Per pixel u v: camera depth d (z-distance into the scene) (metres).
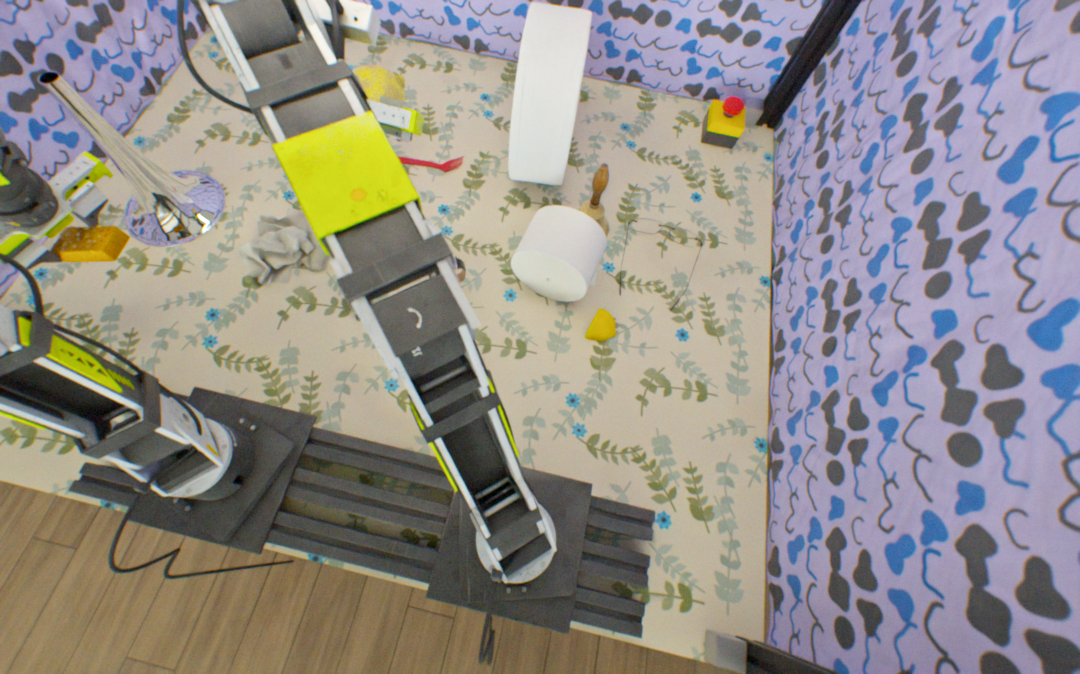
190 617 1.318
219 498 0.611
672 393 0.768
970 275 0.454
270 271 0.810
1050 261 0.385
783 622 0.618
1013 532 0.363
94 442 0.466
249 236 0.842
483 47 1.044
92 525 1.395
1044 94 0.423
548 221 0.739
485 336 0.790
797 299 0.762
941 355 0.465
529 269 0.767
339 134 0.313
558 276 0.749
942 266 0.492
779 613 0.631
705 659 0.619
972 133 0.493
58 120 0.797
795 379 0.712
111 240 0.627
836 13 0.802
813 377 0.669
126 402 0.458
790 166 0.904
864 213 0.644
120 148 0.710
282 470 0.646
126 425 0.485
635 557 0.632
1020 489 0.369
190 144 0.915
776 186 0.946
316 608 1.343
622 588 0.653
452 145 0.950
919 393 0.482
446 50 1.058
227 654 1.289
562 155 0.754
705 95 1.028
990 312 0.429
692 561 0.671
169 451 0.520
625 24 0.932
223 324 0.774
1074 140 0.391
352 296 0.283
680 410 0.758
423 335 0.286
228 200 0.869
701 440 0.740
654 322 0.817
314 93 0.324
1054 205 0.391
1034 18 0.452
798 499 0.644
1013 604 0.354
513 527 0.471
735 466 0.727
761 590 0.661
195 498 0.581
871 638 0.477
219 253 0.825
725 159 0.974
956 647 0.392
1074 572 0.321
